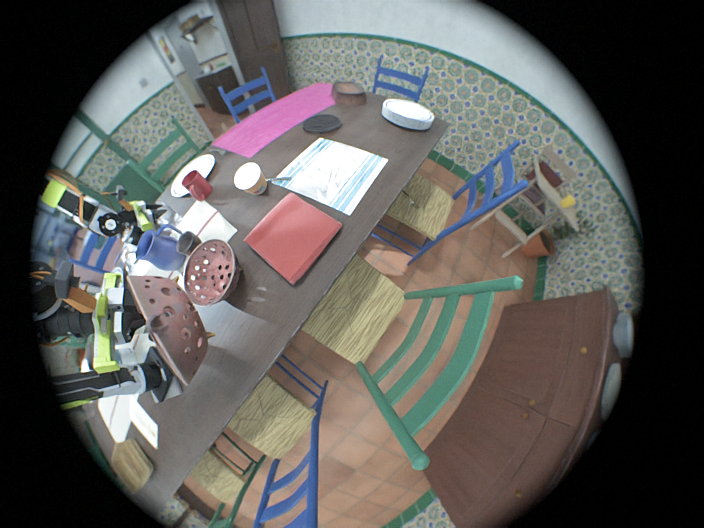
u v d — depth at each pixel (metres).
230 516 0.221
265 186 0.463
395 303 0.675
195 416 0.300
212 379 0.336
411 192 0.825
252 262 0.418
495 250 1.201
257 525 0.161
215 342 0.363
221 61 1.129
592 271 0.481
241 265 0.417
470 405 0.772
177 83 0.732
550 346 0.482
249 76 1.216
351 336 0.646
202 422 0.296
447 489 0.400
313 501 0.184
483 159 1.078
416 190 0.829
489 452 0.412
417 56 0.646
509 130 0.701
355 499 0.672
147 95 0.584
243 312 0.384
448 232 0.656
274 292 0.396
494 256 1.185
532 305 0.752
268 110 0.662
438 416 0.872
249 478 0.468
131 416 0.263
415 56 0.654
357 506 0.642
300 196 0.469
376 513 0.600
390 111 0.539
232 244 0.435
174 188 0.508
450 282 1.139
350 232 0.433
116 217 0.201
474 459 0.446
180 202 0.501
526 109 0.478
